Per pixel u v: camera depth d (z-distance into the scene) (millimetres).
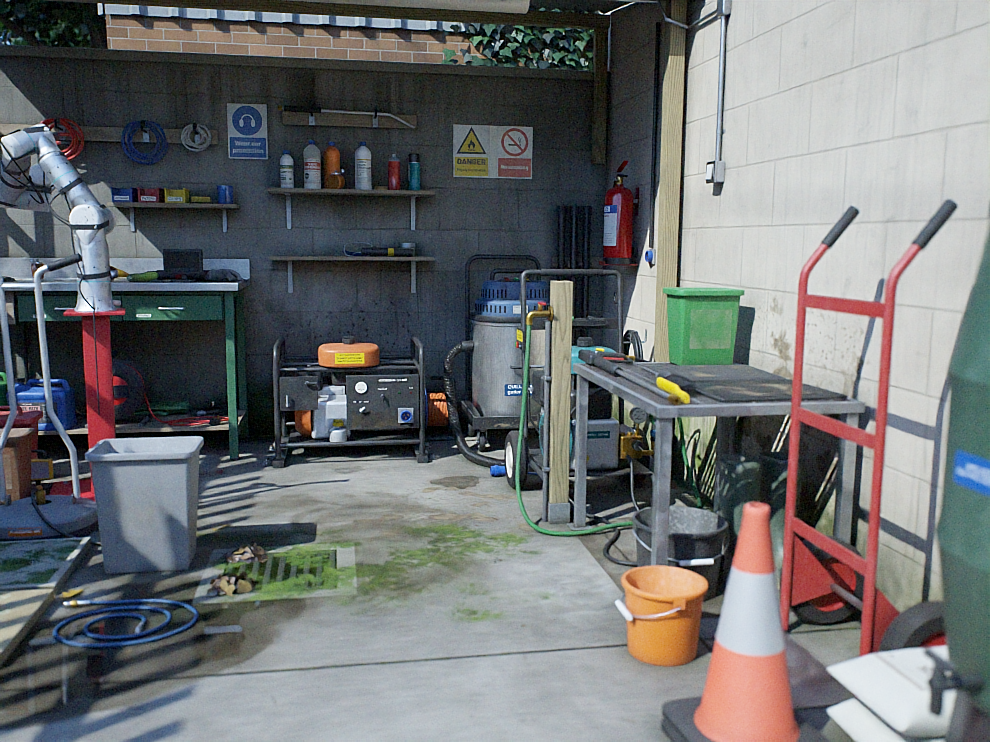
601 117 4955
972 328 1402
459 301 5009
